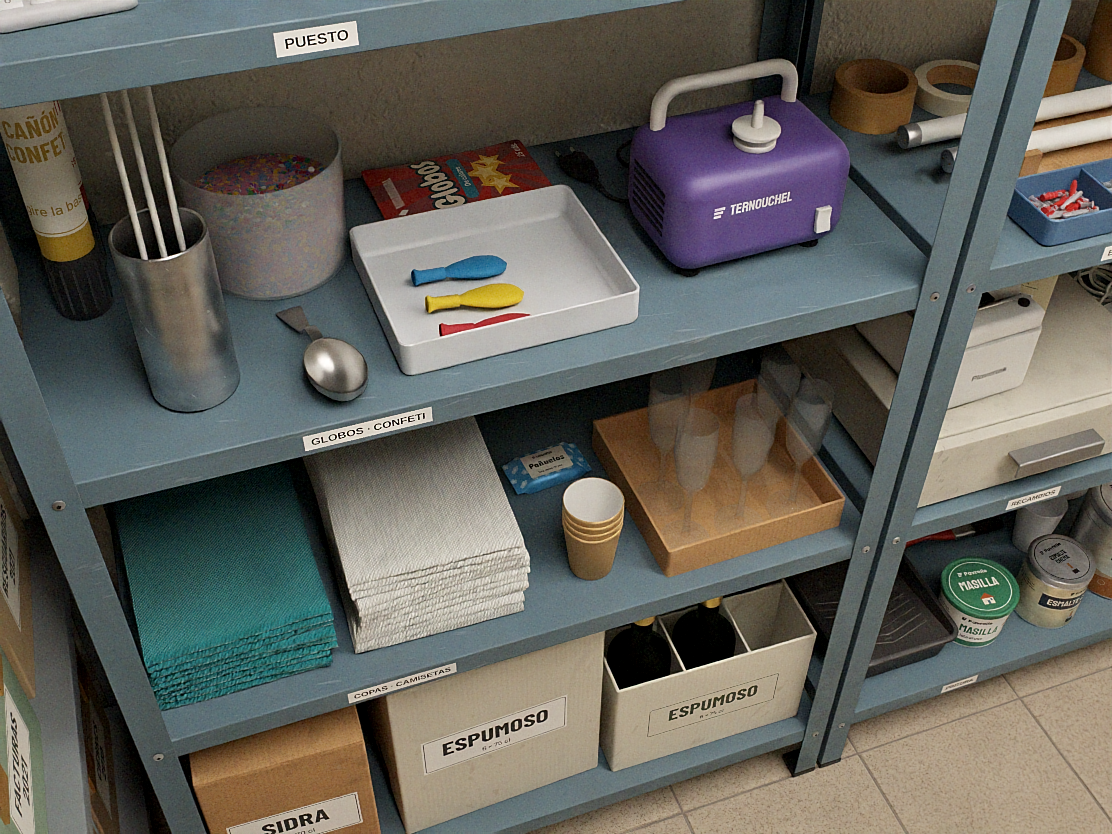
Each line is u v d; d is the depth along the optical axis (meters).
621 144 1.462
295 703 1.368
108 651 1.203
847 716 1.848
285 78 1.316
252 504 1.452
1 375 0.960
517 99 1.431
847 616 1.654
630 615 1.479
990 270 1.293
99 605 1.158
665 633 1.716
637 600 1.476
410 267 1.277
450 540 1.373
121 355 1.179
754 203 1.221
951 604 1.897
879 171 1.425
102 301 1.213
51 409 1.124
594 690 1.645
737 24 1.468
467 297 1.216
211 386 1.109
